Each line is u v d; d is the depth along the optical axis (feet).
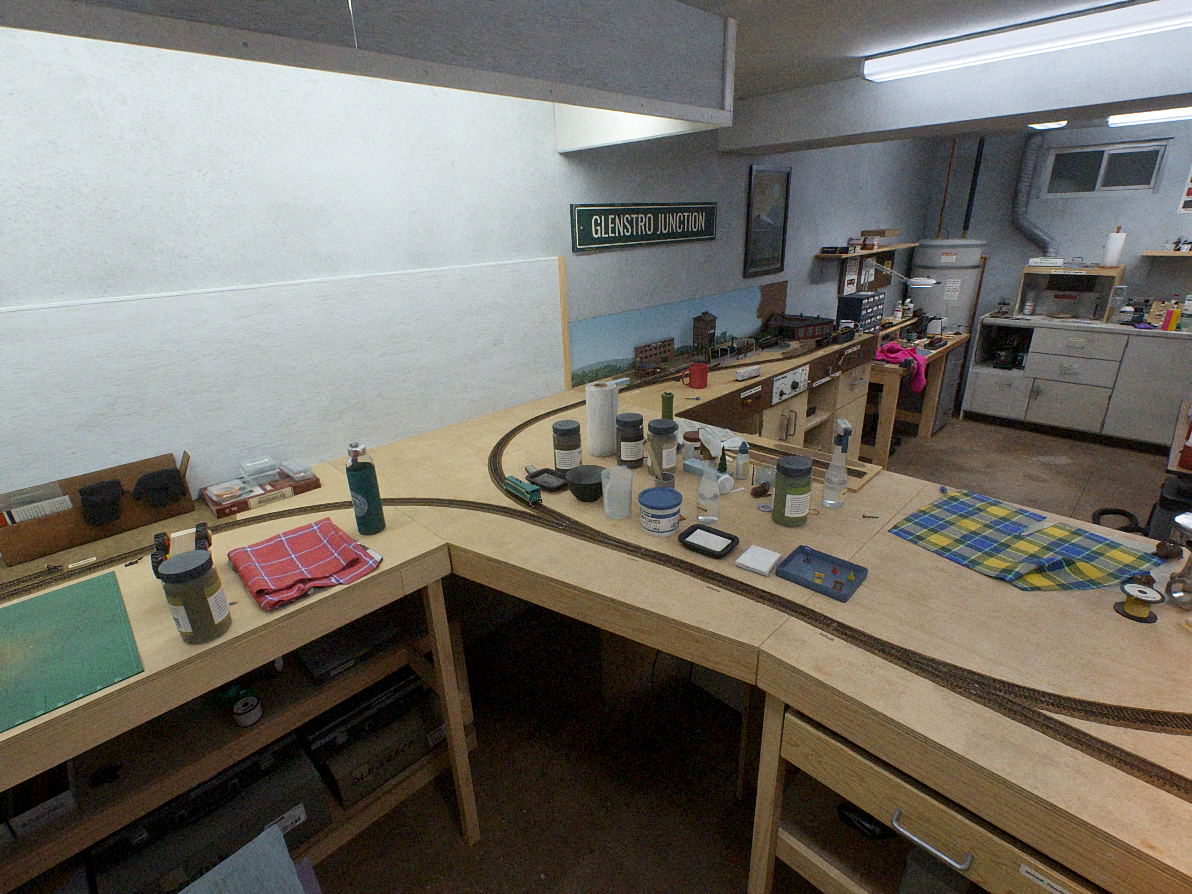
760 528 4.643
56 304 4.498
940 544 4.319
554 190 7.665
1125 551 4.143
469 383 7.344
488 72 3.857
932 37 6.311
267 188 5.371
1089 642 3.318
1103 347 14.027
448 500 5.256
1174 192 13.865
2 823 4.045
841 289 14.422
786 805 4.175
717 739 6.840
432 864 5.617
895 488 5.221
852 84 8.119
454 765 5.415
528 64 4.099
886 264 16.088
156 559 3.824
